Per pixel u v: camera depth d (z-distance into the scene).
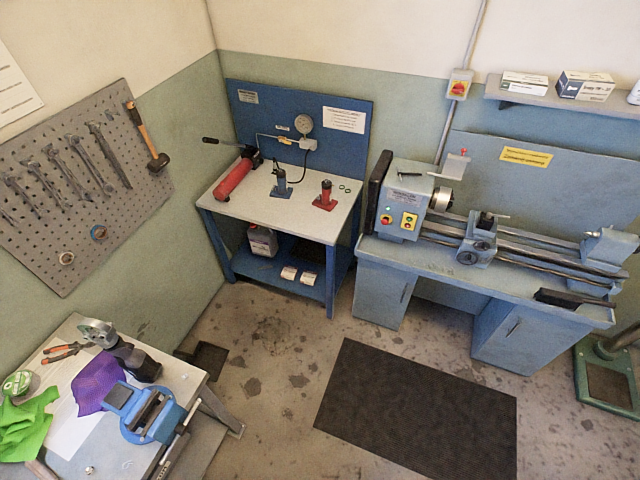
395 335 2.274
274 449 1.849
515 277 1.632
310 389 2.056
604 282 1.476
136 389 1.098
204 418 1.772
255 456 1.830
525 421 1.906
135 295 1.761
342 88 1.699
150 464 1.061
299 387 2.065
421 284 2.239
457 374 2.090
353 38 1.514
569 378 2.055
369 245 1.795
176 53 1.579
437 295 2.257
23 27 1.017
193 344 2.273
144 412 1.029
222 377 2.119
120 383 1.112
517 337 1.790
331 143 1.920
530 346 1.802
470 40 1.335
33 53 1.059
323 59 1.635
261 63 1.775
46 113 1.140
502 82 1.275
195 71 1.718
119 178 1.457
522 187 1.608
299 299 2.485
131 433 1.087
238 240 2.642
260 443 1.870
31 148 1.110
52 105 1.150
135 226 1.614
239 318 2.394
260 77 1.838
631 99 1.185
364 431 1.892
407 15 1.371
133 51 1.374
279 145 2.084
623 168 1.379
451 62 1.430
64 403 1.187
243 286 2.577
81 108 1.225
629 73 1.232
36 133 1.112
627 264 1.784
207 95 1.851
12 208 1.107
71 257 1.277
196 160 1.915
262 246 2.414
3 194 1.073
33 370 1.269
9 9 0.976
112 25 1.265
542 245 1.574
